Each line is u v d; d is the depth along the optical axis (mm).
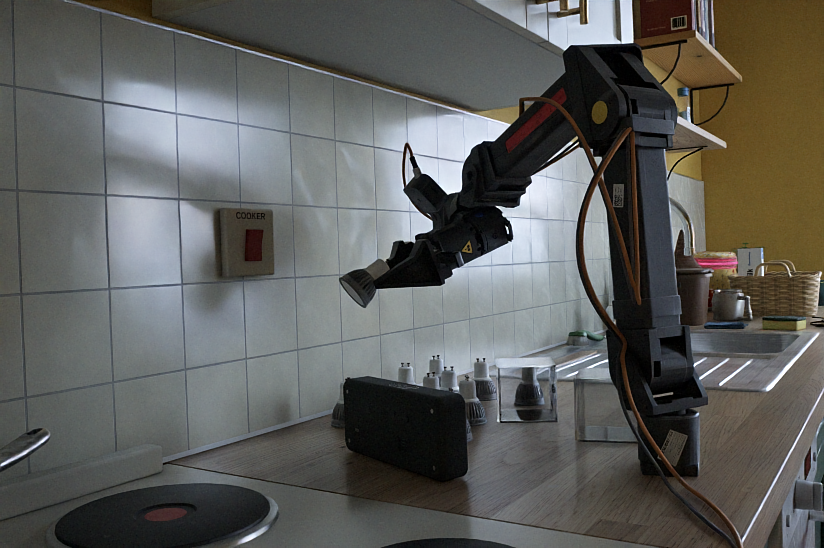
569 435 956
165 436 888
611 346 815
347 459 877
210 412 947
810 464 1227
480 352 1541
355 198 1204
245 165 1005
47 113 772
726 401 1128
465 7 901
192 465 869
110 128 834
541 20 1038
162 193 892
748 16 3157
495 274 1603
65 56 789
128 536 616
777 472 765
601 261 2155
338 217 1167
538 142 921
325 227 1141
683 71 2827
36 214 760
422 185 996
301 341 1091
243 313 997
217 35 975
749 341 1992
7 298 733
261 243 1001
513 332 1670
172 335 900
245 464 868
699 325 2240
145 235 871
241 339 994
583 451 877
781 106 3102
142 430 862
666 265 797
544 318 1812
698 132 2352
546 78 1282
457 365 1463
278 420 1048
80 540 609
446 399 772
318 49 1059
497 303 1608
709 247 3270
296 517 677
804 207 3069
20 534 648
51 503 723
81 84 805
